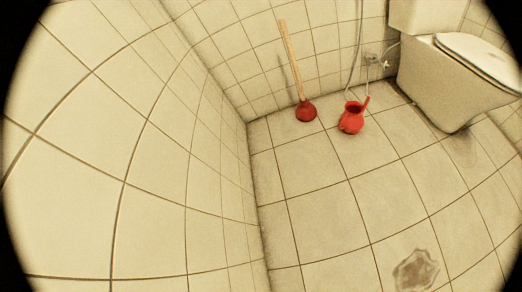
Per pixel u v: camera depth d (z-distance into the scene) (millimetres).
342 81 839
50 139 81
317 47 642
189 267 244
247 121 1027
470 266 234
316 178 697
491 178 306
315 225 600
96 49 142
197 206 347
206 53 589
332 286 453
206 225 352
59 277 53
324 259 520
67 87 102
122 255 138
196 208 341
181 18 422
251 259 490
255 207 713
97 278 91
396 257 411
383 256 435
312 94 911
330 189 650
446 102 419
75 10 83
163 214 243
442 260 313
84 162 125
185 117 406
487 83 188
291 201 688
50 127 82
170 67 373
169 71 366
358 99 816
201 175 407
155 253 191
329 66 744
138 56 249
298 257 559
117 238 142
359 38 560
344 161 684
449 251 312
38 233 50
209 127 534
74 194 103
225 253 374
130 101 224
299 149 800
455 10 229
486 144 366
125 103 212
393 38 566
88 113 138
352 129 674
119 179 177
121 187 177
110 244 128
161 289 166
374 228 502
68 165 102
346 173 655
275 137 891
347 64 734
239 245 458
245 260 451
